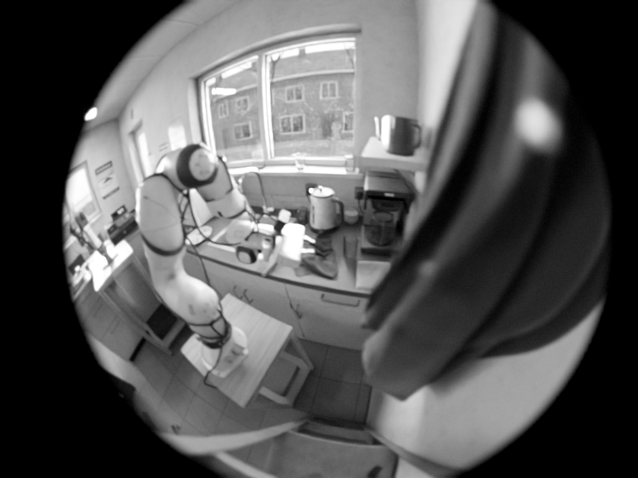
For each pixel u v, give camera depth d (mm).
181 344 983
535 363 65
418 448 148
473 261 82
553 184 55
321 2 409
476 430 76
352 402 830
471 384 151
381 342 194
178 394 576
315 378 987
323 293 739
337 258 812
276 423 649
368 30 512
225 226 1036
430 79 471
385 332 187
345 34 614
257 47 665
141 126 1148
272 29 538
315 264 739
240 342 484
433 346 114
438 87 412
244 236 527
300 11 456
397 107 748
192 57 605
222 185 406
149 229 221
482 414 90
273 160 1187
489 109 73
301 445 217
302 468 147
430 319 114
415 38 487
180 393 594
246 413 665
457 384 184
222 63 738
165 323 918
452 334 101
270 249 532
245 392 364
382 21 460
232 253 821
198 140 1109
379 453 192
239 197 490
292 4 417
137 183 1579
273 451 184
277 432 210
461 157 106
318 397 861
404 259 189
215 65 725
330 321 889
